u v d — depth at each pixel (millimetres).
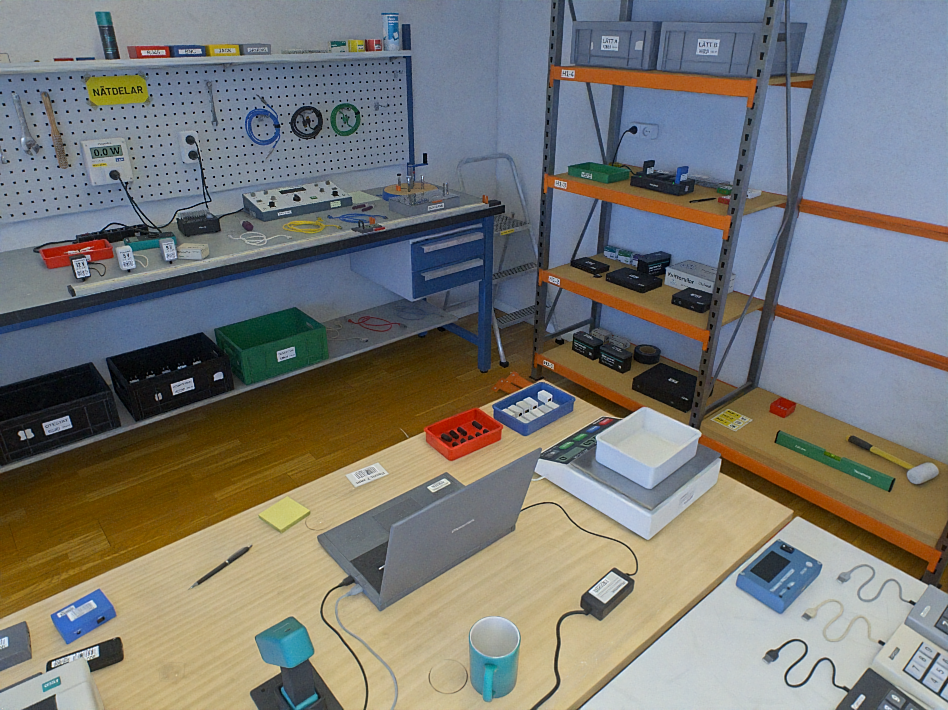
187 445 2907
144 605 1188
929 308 2383
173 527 2442
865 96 2346
